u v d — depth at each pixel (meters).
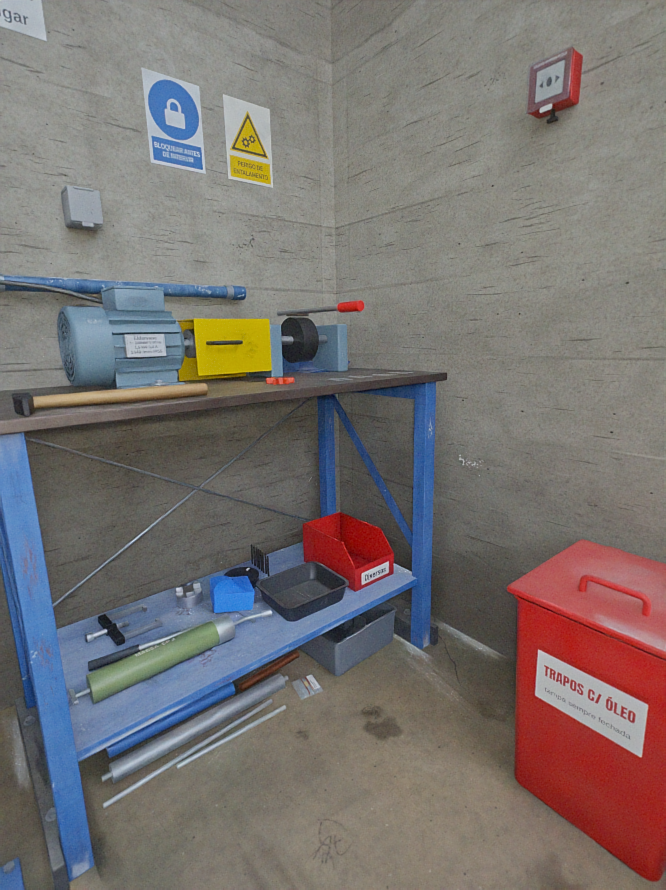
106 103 1.133
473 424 1.303
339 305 1.118
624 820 0.800
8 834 0.892
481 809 0.914
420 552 1.315
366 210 1.486
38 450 1.153
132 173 1.191
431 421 1.243
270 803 0.935
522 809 0.912
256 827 0.891
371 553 1.429
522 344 1.159
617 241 0.970
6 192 1.040
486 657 1.336
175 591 1.305
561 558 0.981
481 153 1.166
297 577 1.317
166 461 1.360
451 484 1.394
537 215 1.085
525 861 0.824
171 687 0.946
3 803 0.952
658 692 0.719
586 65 0.966
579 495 1.109
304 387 0.948
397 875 0.807
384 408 1.559
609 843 0.829
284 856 0.840
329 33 1.484
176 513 1.404
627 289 0.969
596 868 0.812
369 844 0.856
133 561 1.344
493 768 0.998
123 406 0.737
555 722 0.867
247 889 0.793
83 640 1.102
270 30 1.362
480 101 1.148
